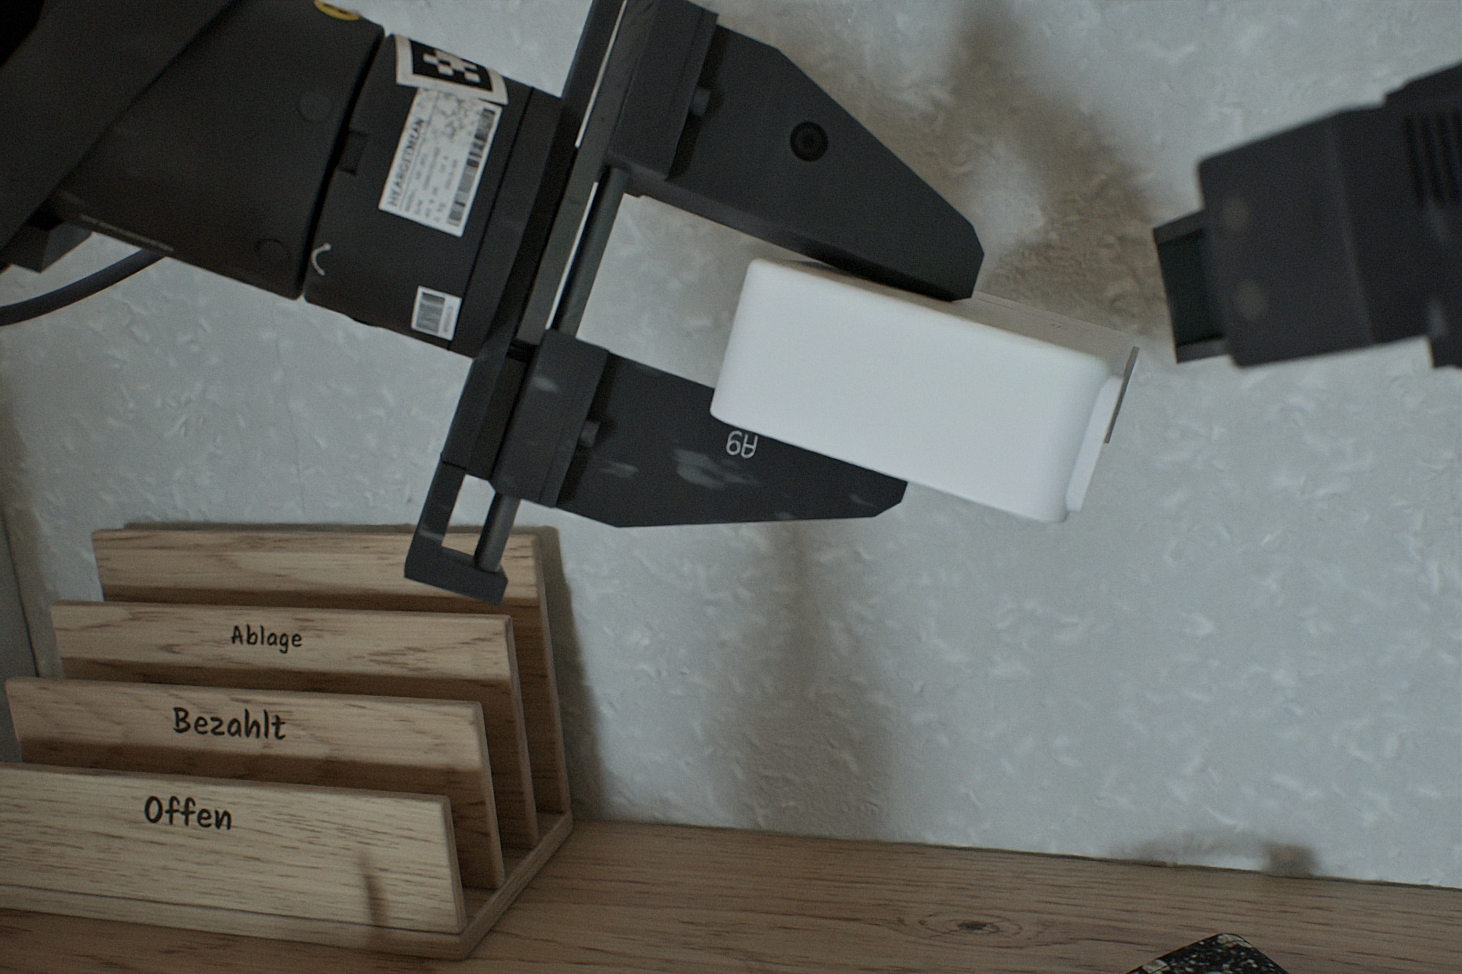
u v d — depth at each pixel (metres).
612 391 0.297
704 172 0.298
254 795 0.588
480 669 0.620
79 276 0.700
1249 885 0.585
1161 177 0.537
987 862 0.619
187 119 0.261
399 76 0.273
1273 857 0.593
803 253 0.326
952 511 0.596
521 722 0.625
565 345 0.288
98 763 0.657
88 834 0.623
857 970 0.551
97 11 0.252
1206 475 0.560
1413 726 0.562
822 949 0.566
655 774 0.674
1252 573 0.565
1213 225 0.171
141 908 0.625
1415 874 0.577
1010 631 0.602
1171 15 0.521
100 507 0.734
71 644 0.688
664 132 0.289
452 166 0.271
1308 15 0.508
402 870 0.575
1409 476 0.538
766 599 0.633
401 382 0.660
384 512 0.682
